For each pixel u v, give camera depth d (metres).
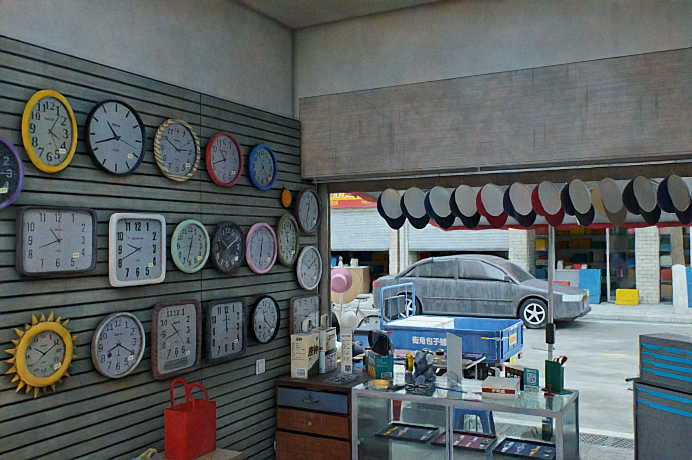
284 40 4.431
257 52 4.154
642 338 5.014
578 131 3.630
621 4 3.534
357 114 4.284
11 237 2.577
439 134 4.014
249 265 3.886
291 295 4.341
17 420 2.585
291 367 4.173
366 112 4.253
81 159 2.877
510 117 3.810
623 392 7.768
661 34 3.440
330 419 3.918
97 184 2.951
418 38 4.087
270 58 4.281
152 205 3.247
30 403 2.637
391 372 4.128
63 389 2.774
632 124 3.501
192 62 3.614
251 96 4.090
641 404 4.961
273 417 4.133
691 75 3.372
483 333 6.980
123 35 3.180
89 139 2.854
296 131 4.432
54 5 2.839
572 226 7.010
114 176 3.038
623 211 3.571
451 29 3.986
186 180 3.467
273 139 4.189
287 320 4.293
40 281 2.687
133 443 3.111
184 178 3.381
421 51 4.077
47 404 2.705
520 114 3.783
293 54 4.524
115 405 3.028
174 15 3.495
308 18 4.302
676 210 3.369
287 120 4.337
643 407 4.945
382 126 4.197
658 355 4.888
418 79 4.084
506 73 3.825
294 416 4.038
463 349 7.093
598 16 3.588
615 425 6.413
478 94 3.902
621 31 3.532
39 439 2.669
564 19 3.673
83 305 2.872
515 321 7.838
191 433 3.120
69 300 2.809
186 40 3.575
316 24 4.424
